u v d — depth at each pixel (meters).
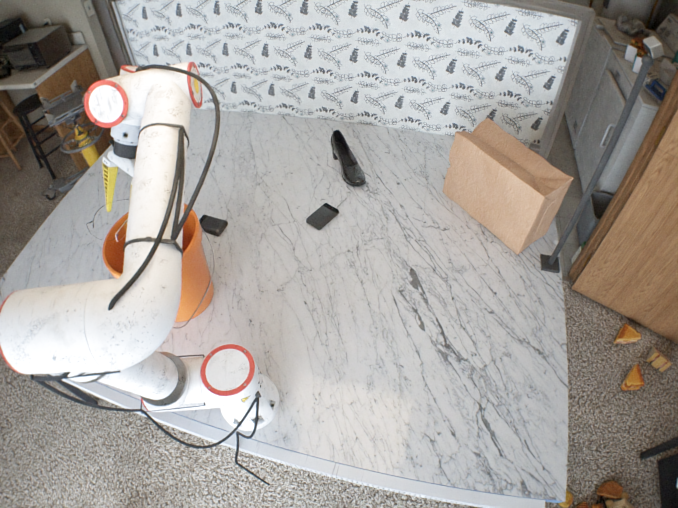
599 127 2.321
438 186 1.447
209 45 1.560
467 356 1.035
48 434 1.683
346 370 1.024
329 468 0.873
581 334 1.983
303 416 0.950
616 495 1.426
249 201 1.424
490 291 1.160
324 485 1.588
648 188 1.503
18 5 2.374
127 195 1.475
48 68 2.324
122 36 1.549
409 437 0.910
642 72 0.690
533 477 0.828
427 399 0.967
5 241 2.536
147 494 1.541
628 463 1.537
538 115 1.451
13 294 0.442
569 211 2.548
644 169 1.477
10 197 2.858
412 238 1.295
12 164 3.166
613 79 2.163
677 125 1.261
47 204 2.766
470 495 0.818
